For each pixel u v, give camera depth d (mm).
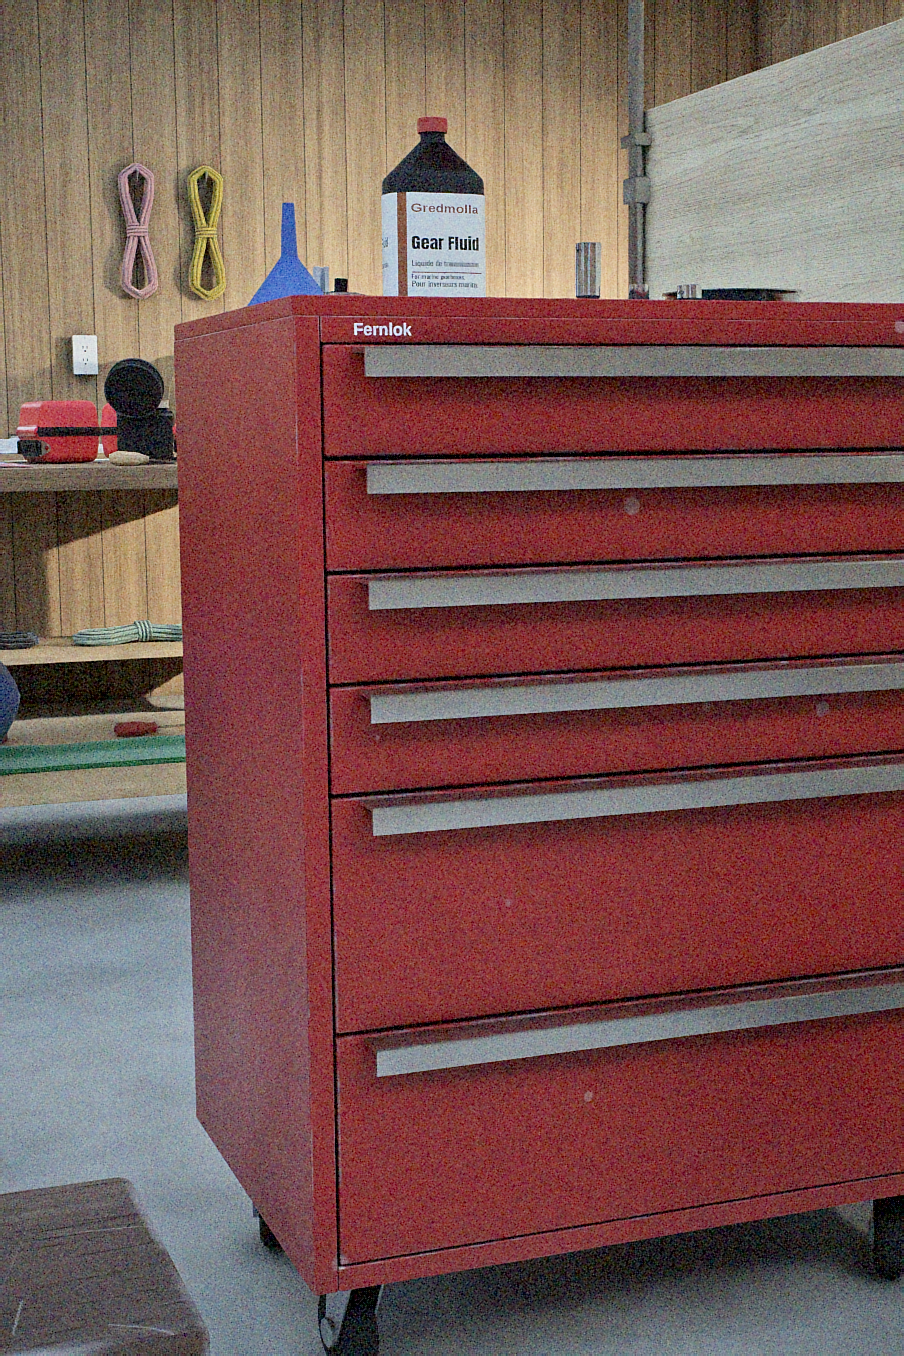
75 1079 2564
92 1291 321
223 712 1838
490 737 1633
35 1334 306
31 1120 2413
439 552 1598
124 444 3546
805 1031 1778
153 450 3542
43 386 6005
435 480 1553
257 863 1743
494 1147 1680
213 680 1871
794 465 1666
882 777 1735
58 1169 2252
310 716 1575
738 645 1706
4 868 3807
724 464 1642
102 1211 354
